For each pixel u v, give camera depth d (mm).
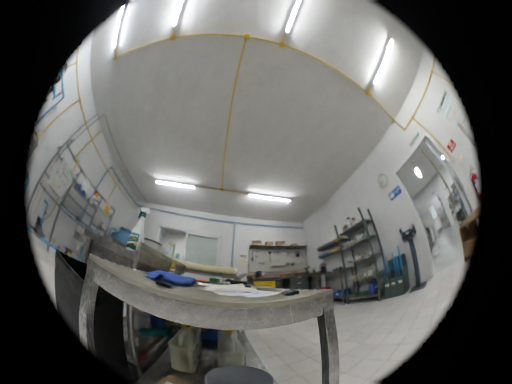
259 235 4185
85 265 188
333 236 3061
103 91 802
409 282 684
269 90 1470
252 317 170
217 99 1566
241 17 562
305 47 882
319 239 3621
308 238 4202
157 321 541
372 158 2077
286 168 2669
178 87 1320
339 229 2903
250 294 286
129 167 2479
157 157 2344
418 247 787
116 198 2484
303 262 3854
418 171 2108
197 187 3175
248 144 2228
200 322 144
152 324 500
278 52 1003
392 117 1316
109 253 357
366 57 681
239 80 1353
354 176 2630
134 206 3453
